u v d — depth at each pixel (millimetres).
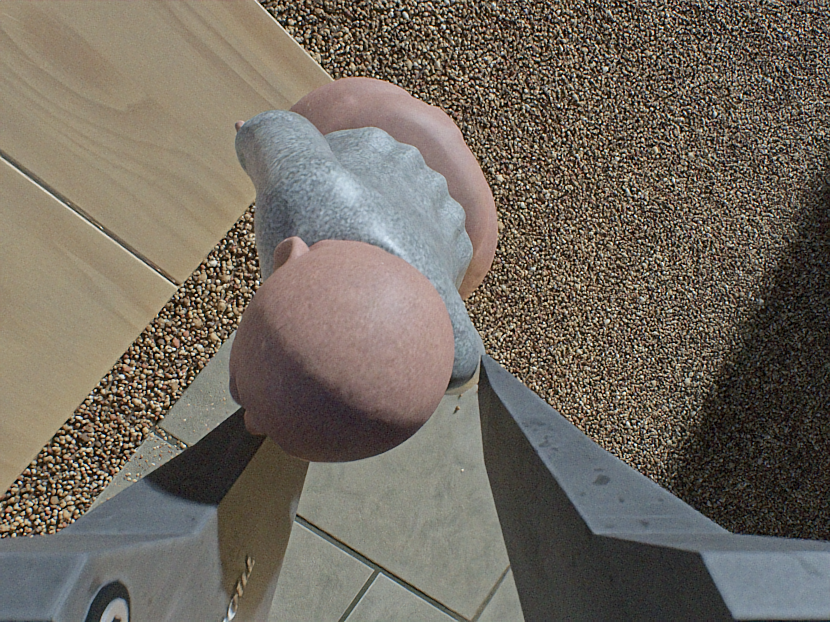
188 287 1094
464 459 1371
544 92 1334
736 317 1680
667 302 1560
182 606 68
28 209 332
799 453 1866
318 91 172
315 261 77
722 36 1518
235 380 82
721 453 1728
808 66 1655
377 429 74
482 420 121
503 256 1347
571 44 1351
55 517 1051
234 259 1117
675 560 55
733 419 1722
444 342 78
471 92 1265
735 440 1737
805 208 1736
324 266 76
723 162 1581
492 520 1425
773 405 1792
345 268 75
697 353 1628
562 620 83
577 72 1365
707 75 1516
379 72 1182
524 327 1396
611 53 1392
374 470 1284
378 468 1287
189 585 69
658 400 1595
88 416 1056
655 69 1455
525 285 1384
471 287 187
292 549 1234
